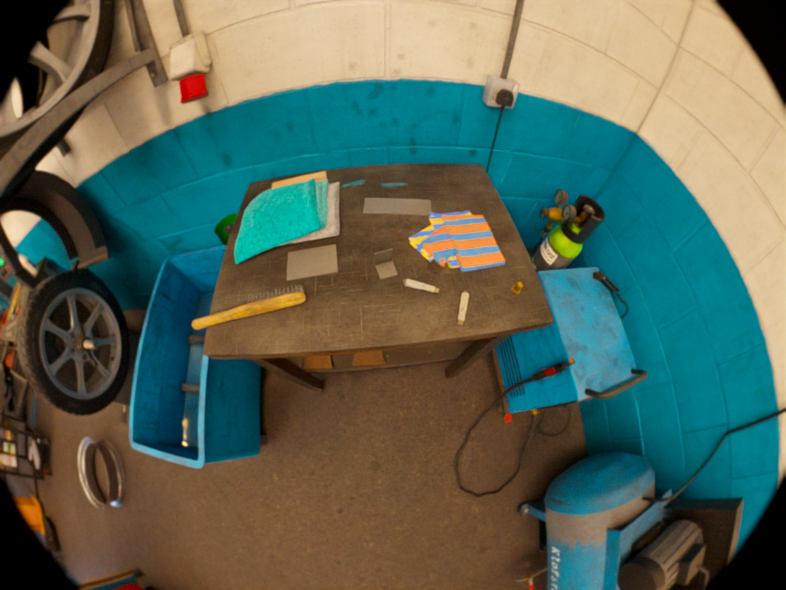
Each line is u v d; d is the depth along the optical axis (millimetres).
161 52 280
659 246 632
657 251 646
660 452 526
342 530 867
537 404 810
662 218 594
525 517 868
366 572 744
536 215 1071
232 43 352
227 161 665
